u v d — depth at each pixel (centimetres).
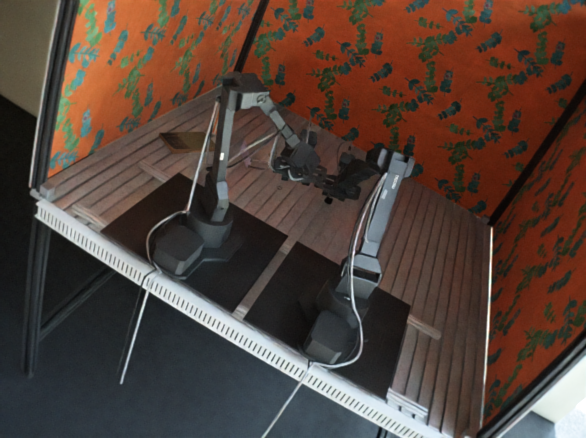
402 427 119.4
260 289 135.0
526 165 207.8
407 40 201.4
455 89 204.0
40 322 168.5
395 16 198.7
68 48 108.5
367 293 130.3
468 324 159.9
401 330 140.5
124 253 125.2
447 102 207.3
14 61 280.6
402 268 169.0
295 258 146.4
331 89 220.0
